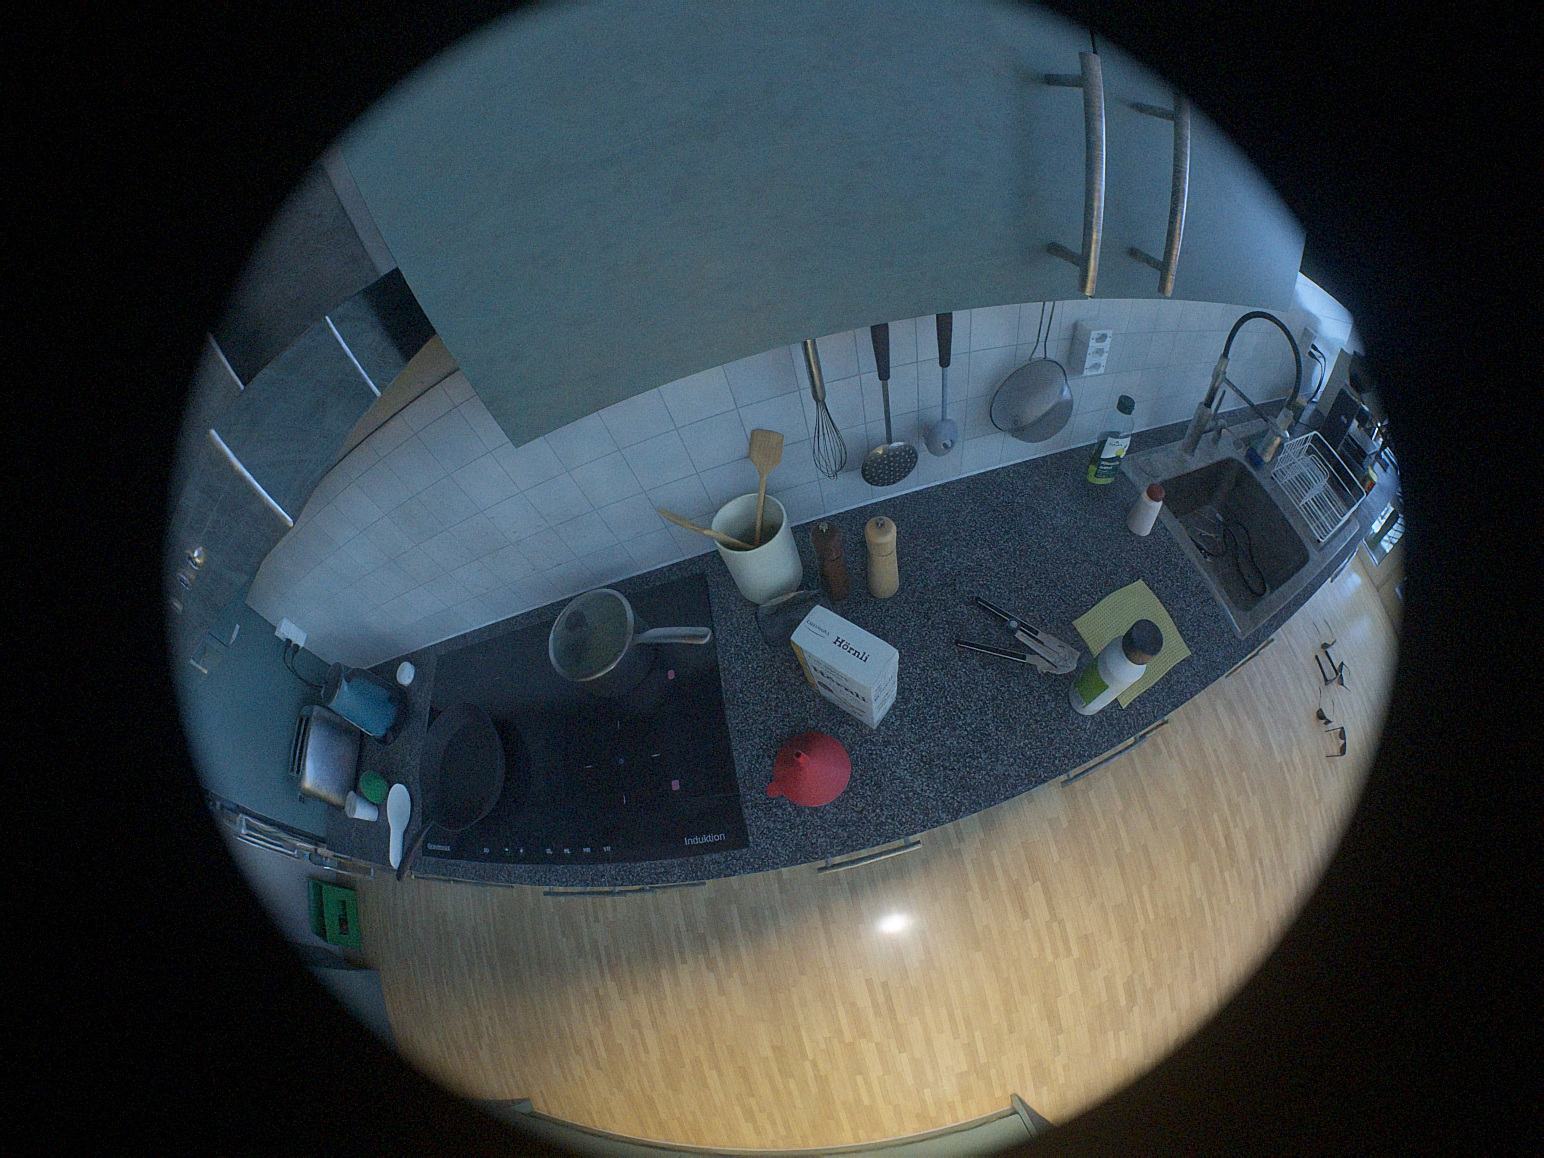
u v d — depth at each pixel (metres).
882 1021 0.882
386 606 0.797
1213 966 0.548
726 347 0.249
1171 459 0.788
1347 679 0.834
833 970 1.032
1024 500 0.819
